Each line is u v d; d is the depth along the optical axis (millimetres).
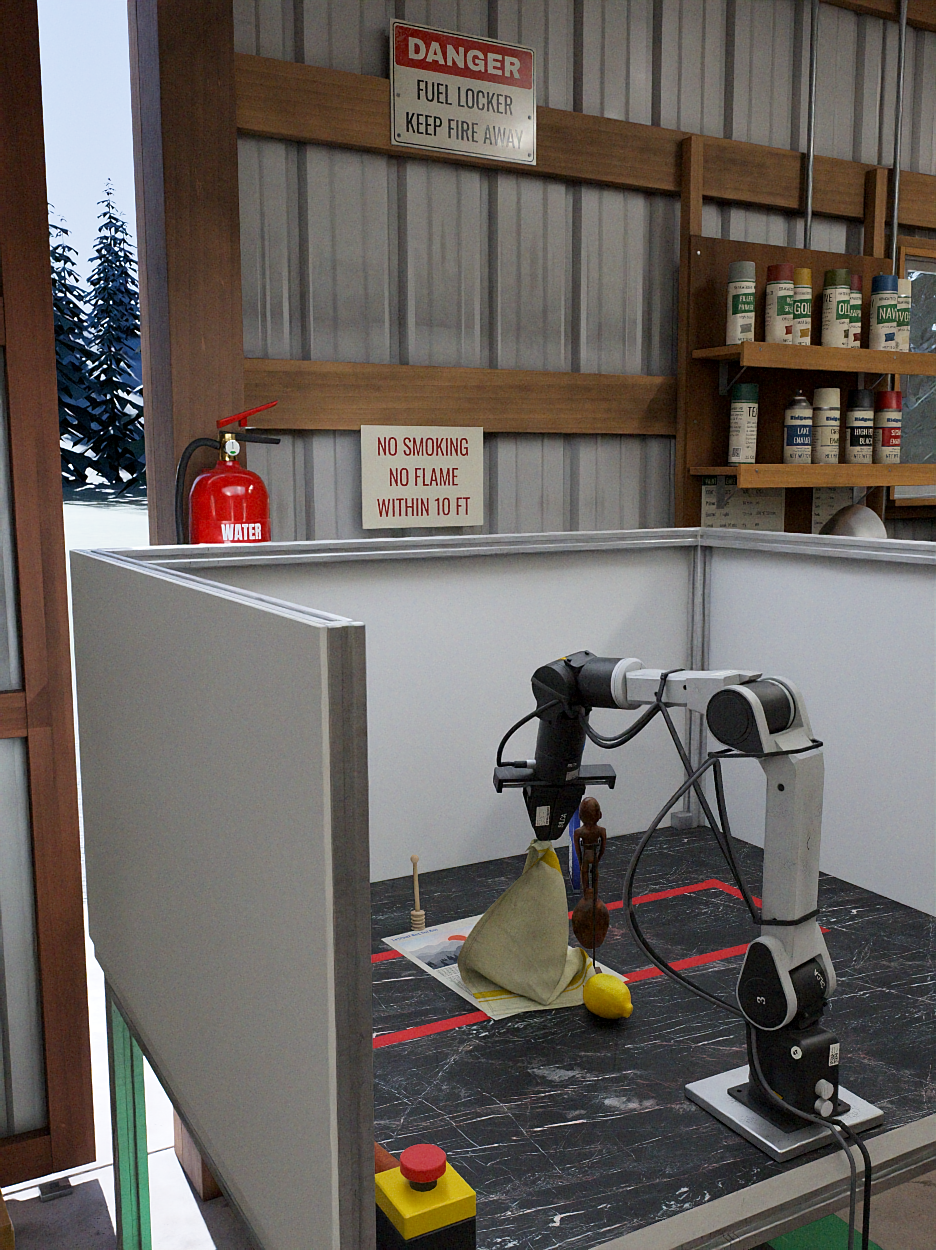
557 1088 1276
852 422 3006
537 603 2004
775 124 3022
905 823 1795
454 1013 1452
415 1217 977
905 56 3221
